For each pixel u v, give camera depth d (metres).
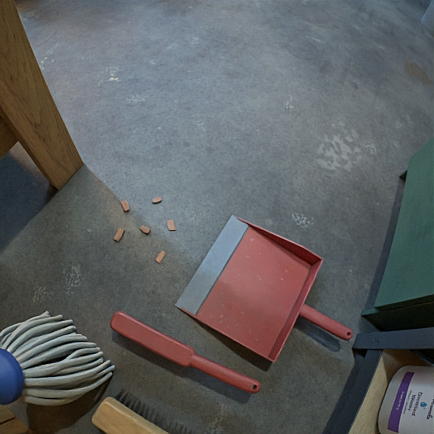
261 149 0.693
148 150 0.650
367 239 0.638
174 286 0.542
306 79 0.834
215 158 0.664
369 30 1.093
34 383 0.271
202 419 0.453
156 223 0.585
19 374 0.250
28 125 0.402
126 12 0.882
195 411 0.457
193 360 0.436
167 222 0.586
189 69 0.778
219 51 0.831
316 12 1.066
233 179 0.649
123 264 0.544
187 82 0.754
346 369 0.516
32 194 0.571
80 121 0.661
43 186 0.582
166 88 0.736
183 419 0.449
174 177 0.631
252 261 0.577
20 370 0.255
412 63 1.044
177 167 0.642
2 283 0.489
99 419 0.352
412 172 0.617
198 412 0.457
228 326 0.522
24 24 0.820
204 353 0.501
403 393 0.362
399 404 0.355
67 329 0.422
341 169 0.707
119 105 0.694
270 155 0.690
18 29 0.278
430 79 1.022
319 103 0.796
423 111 0.895
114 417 0.355
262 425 0.459
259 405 0.474
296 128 0.739
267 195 0.645
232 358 0.503
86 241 0.550
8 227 0.535
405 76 0.974
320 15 1.059
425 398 0.312
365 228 0.649
